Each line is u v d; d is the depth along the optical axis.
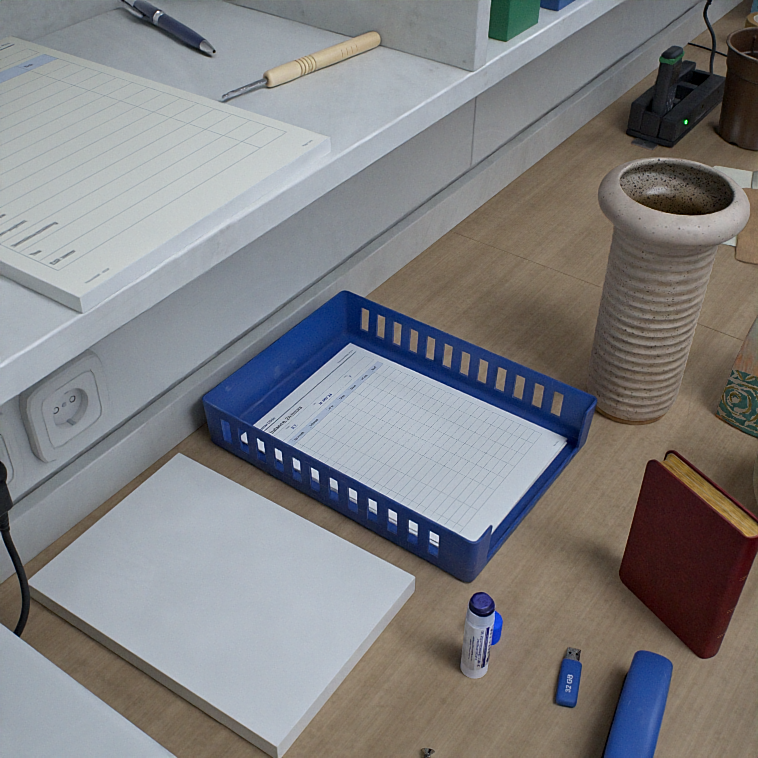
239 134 0.623
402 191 1.236
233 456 1.087
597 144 1.664
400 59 0.741
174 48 0.754
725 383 1.190
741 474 1.073
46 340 0.480
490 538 0.995
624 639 0.909
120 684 0.868
